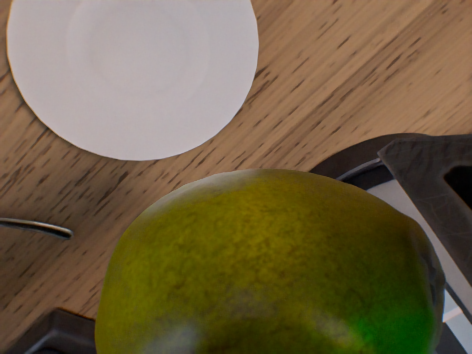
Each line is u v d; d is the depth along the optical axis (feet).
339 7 0.733
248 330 0.199
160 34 0.660
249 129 0.836
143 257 0.237
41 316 1.004
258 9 0.697
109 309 0.250
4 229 0.825
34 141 0.732
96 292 1.004
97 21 0.620
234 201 0.237
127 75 0.685
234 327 0.201
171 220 0.242
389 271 0.217
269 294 0.202
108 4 0.610
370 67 0.825
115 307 0.245
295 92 0.813
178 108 0.737
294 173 0.282
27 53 0.601
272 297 0.201
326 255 0.212
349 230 0.229
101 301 0.275
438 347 0.658
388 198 0.846
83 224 0.870
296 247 0.213
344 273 0.208
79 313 1.033
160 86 0.712
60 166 0.774
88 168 0.793
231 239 0.218
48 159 0.760
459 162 0.185
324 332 0.198
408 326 0.209
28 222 0.816
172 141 0.753
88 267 0.947
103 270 0.965
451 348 0.647
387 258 0.221
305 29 0.740
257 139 0.857
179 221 0.238
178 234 0.231
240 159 0.876
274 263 0.208
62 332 0.931
